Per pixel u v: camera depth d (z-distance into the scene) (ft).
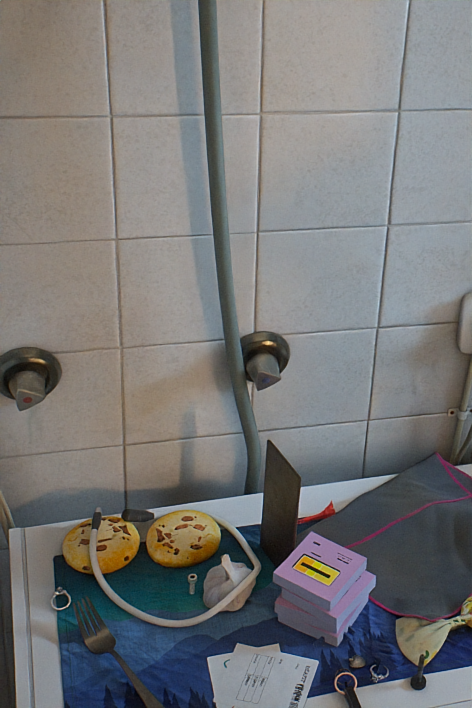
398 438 5.822
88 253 4.848
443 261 5.311
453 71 4.812
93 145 4.602
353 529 5.397
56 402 5.202
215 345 5.247
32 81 4.412
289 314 5.258
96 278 4.919
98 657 4.839
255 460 5.516
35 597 5.027
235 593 4.955
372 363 5.527
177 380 5.300
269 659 4.902
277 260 5.089
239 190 4.860
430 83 4.815
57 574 5.119
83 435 5.333
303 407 5.564
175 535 5.241
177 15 4.409
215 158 4.579
